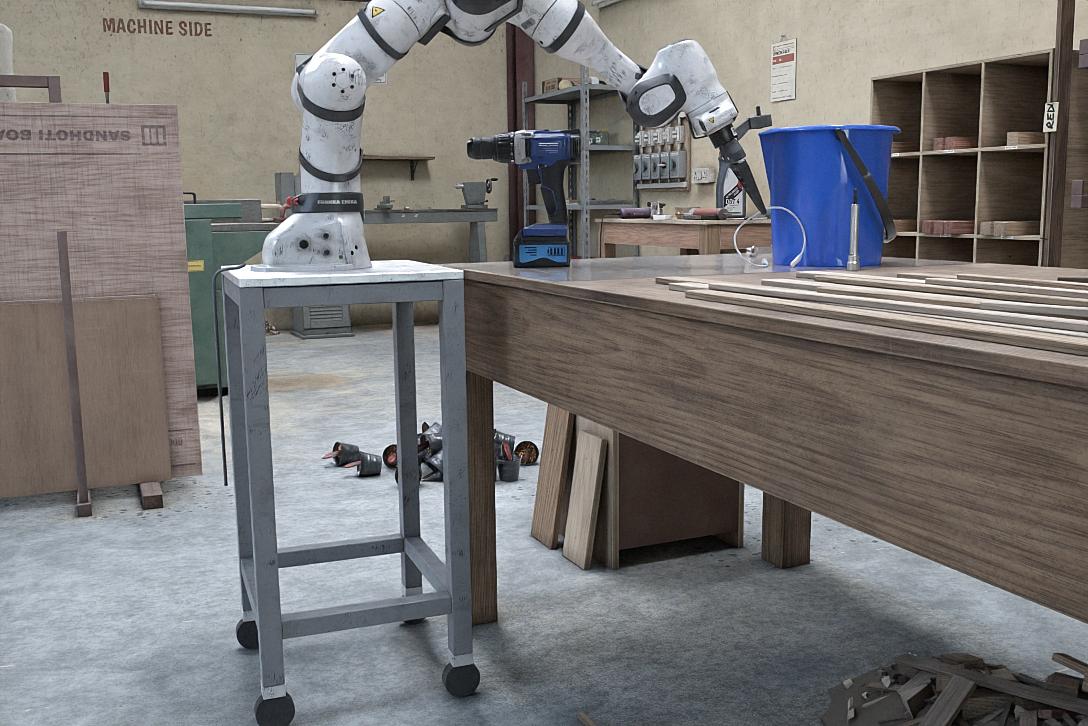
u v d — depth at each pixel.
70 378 3.112
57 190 3.243
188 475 3.459
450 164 8.294
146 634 2.286
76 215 3.270
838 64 4.996
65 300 3.076
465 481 1.913
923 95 3.765
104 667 2.121
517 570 2.669
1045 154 3.305
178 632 2.296
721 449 1.289
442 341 1.876
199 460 3.470
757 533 2.943
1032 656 2.120
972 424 0.916
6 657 2.170
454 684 1.970
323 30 7.752
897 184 4.116
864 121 4.862
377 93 7.981
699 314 1.291
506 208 8.539
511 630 2.292
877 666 2.088
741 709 1.919
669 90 1.955
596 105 7.330
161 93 7.357
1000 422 0.887
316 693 2.002
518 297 1.855
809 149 1.992
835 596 2.464
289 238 1.888
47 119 3.218
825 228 2.009
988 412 0.898
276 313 7.899
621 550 2.814
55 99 3.651
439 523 3.072
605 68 2.079
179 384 3.429
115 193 3.312
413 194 8.205
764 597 2.465
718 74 5.927
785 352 1.156
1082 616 0.824
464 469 1.909
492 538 2.307
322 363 6.238
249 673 2.091
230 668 2.114
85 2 7.079
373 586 2.567
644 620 2.338
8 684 2.045
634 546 2.683
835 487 1.094
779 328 1.143
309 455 3.930
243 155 7.643
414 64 8.066
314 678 2.066
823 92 5.112
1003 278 1.456
